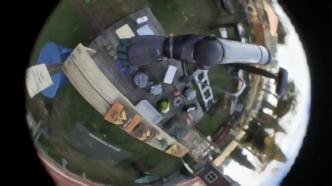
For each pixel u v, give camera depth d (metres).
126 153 1.949
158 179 3.943
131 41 0.162
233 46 0.155
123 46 0.176
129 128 0.387
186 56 0.188
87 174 1.476
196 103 0.995
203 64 0.190
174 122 0.837
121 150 1.836
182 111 0.932
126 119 0.350
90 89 0.270
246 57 0.172
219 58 0.163
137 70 0.578
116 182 2.385
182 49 0.171
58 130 0.789
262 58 0.169
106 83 0.298
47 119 0.540
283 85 0.179
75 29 0.565
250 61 0.189
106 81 0.296
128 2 0.810
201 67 0.672
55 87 0.350
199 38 0.155
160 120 0.838
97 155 1.529
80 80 0.235
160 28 0.526
